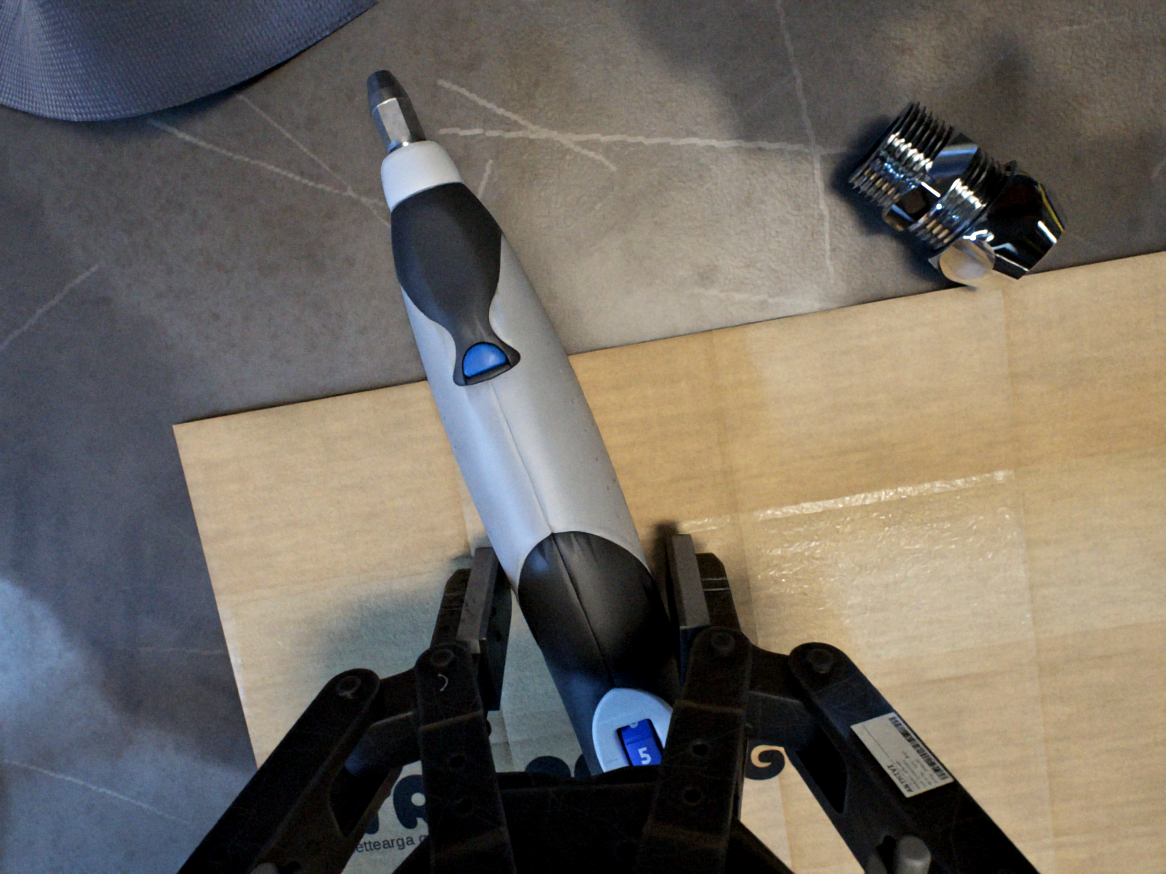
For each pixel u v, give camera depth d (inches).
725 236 7.71
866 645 8.10
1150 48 7.32
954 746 8.23
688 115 7.56
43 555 8.48
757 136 7.56
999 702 8.14
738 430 7.82
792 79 7.48
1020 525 7.86
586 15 7.46
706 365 7.74
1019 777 8.26
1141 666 8.03
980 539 7.89
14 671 8.69
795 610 8.08
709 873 4.08
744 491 7.91
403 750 6.07
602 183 7.68
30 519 8.42
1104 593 7.93
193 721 8.70
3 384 8.21
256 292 7.97
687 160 7.62
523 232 7.78
